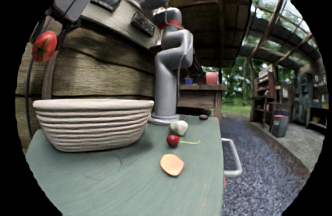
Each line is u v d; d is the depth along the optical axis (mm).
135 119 138
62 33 55
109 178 69
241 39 1469
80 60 243
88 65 283
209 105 591
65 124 65
